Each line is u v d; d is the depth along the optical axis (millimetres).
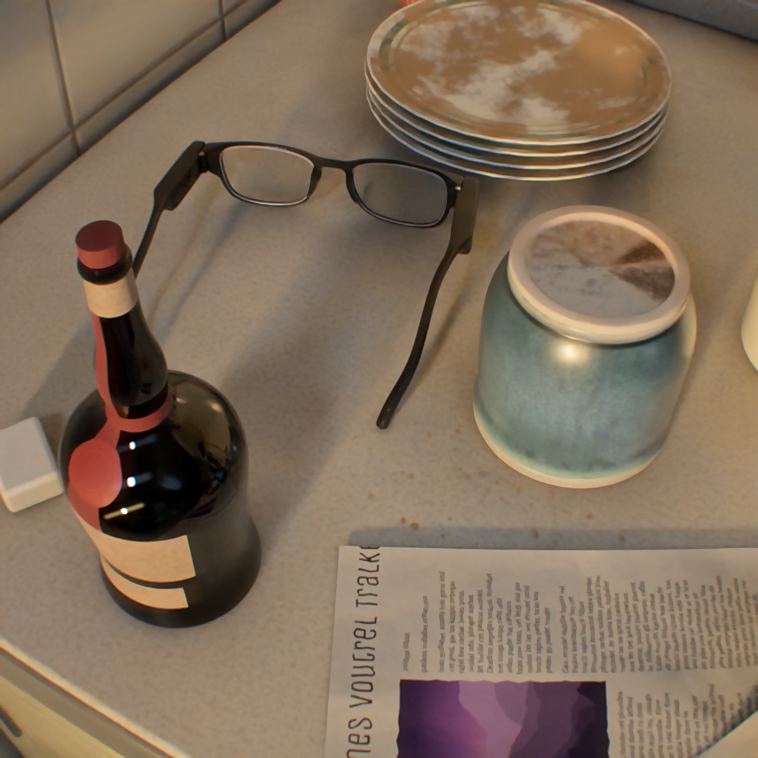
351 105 584
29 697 519
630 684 348
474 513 398
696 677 348
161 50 616
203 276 487
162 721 339
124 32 576
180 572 336
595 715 340
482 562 382
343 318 468
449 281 485
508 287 372
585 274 369
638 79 541
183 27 626
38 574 377
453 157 521
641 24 658
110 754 509
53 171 571
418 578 378
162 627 364
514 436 399
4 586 373
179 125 572
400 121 530
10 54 499
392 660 355
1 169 530
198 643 360
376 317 469
